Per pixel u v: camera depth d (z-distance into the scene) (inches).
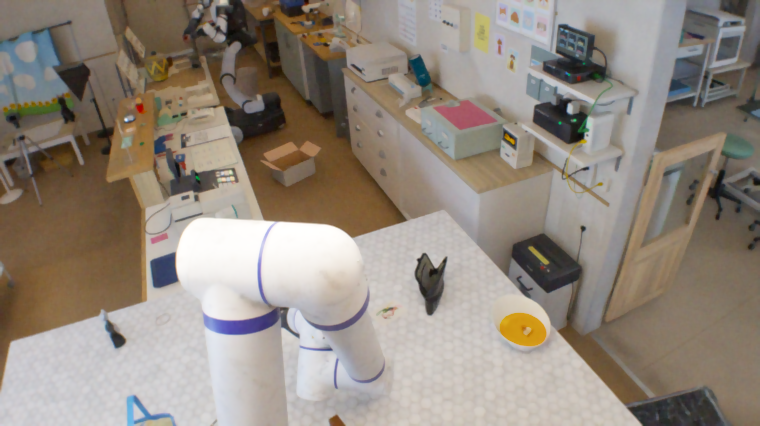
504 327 60.60
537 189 96.33
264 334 29.88
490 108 110.44
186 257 28.27
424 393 55.41
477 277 70.82
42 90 179.21
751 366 88.54
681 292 108.14
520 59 94.54
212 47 283.85
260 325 29.54
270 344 30.42
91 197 159.27
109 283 122.21
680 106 194.36
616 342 98.32
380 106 127.13
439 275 61.68
